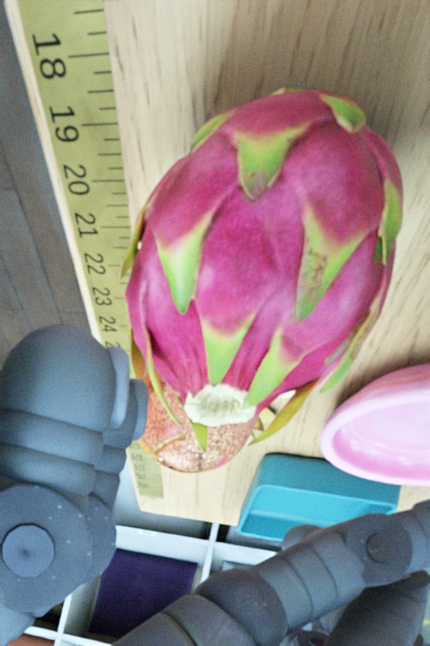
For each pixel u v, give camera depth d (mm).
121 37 187
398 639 124
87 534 58
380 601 134
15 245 1545
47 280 1657
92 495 75
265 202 154
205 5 172
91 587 2457
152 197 191
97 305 327
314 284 155
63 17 185
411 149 199
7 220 1462
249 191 154
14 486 56
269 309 163
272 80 188
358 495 433
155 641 114
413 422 352
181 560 2346
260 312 164
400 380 303
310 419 394
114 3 178
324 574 121
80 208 261
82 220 267
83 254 289
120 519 2364
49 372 54
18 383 55
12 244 1544
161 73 195
